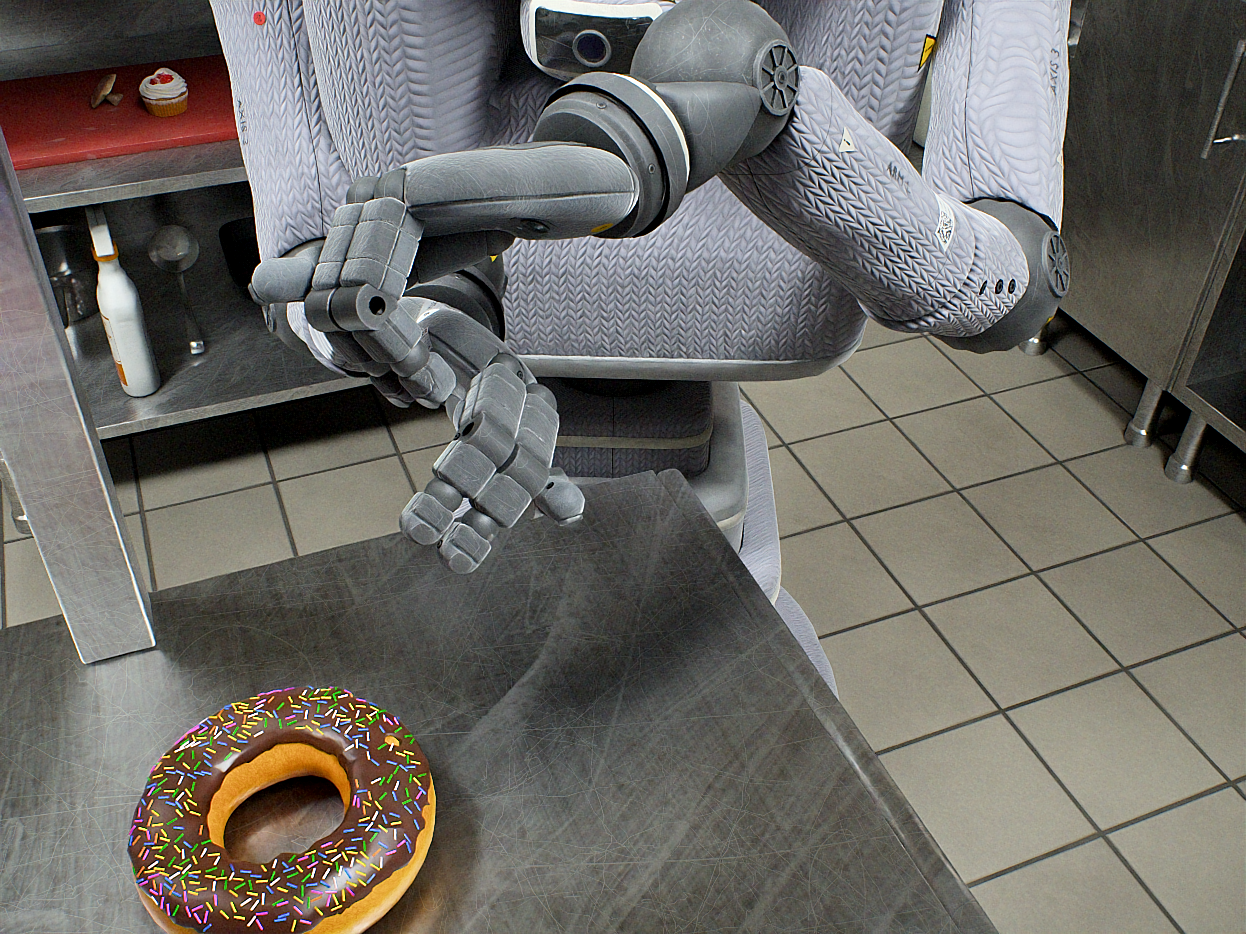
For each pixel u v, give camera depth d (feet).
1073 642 5.738
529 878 1.423
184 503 6.378
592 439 3.747
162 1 6.739
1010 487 6.602
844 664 5.606
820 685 1.657
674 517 1.914
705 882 1.424
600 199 1.461
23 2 6.484
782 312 3.068
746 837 1.471
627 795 1.514
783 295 3.024
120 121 5.805
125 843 1.448
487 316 1.843
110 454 6.668
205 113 5.892
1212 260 6.001
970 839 4.904
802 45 2.572
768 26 1.646
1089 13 6.380
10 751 1.546
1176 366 6.410
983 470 6.709
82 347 6.515
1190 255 6.119
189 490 6.451
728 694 1.642
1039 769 5.174
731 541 3.904
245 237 7.402
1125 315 6.636
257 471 6.582
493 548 1.852
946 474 6.677
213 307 6.843
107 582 1.588
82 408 1.441
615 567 1.825
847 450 6.822
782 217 1.869
